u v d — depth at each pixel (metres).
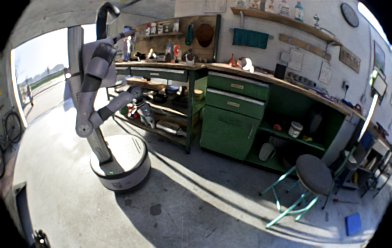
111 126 1.588
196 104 1.303
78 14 1.271
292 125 0.845
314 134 0.864
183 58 0.886
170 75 0.945
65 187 0.671
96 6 1.413
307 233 0.504
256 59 1.064
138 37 1.425
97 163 0.750
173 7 2.924
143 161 0.866
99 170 0.705
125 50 7.600
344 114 0.520
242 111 0.918
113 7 0.368
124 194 0.831
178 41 1.262
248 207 0.827
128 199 0.802
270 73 0.870
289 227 0.611
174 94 1.514
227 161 1.255
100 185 0.836
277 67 0.725
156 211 0.766
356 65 0.451
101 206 0.681
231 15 0.928
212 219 0.751
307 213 0.669
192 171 1.125
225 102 0.944
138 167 0.813
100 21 0.397
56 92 3.234
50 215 0.355
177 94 1.523
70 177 0.782
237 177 1.087
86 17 1.590
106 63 0.389
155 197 0.864
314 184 0.429
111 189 0.760
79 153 1.068
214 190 0.967
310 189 0.435
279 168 1.035
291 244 0.476
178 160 1.224
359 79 0.491
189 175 1.084
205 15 0.997
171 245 0.563
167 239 0.597
